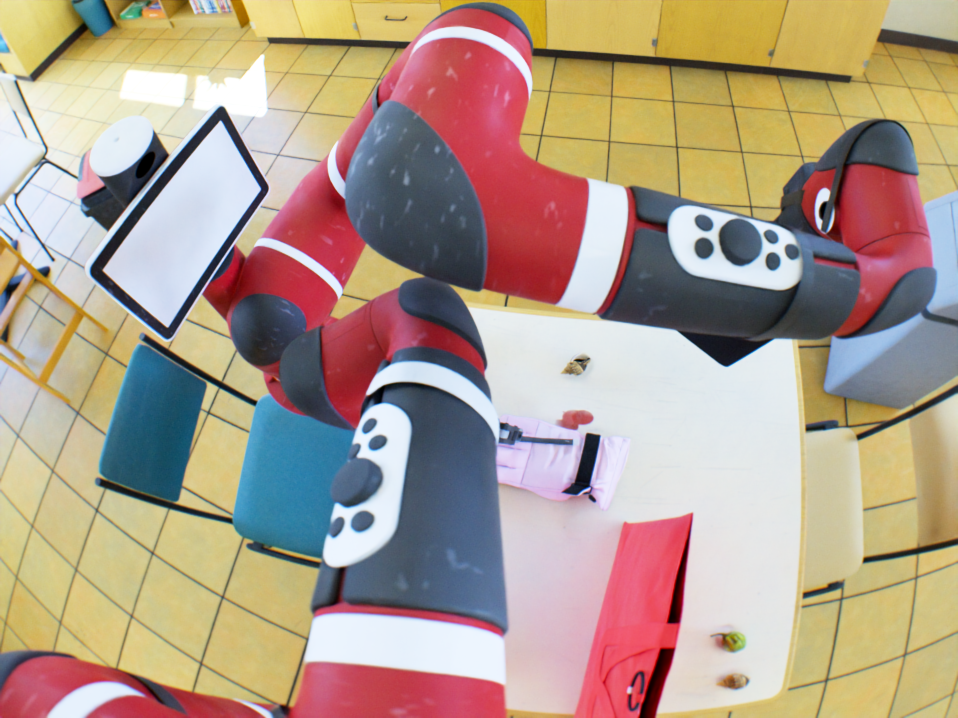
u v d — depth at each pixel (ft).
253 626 2.558
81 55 11.150
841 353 3.997
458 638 0.386
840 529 2.038
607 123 7.514
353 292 5.696
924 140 6.399
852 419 3.691
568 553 1.780
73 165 7.742
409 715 0.248
